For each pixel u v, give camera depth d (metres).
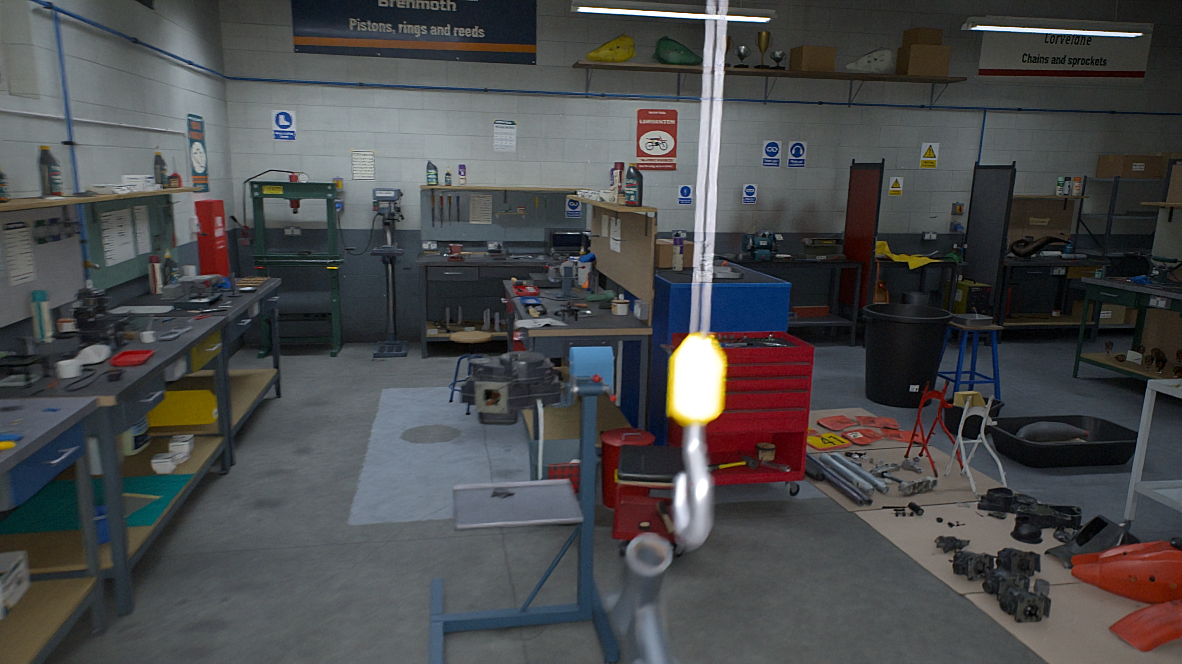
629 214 4.770
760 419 4.158
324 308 7.700
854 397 6.321
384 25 7.264
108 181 4.604
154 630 3.013
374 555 3.606
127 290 4.843
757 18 6.934
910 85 8.311
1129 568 3.357
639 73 7.777
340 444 5.006
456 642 2.967
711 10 0.665
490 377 2.803
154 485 3.785
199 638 2.966
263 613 3.133
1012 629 3.143
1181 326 6.789
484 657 2.881
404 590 3.318
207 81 6.590
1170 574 3.276
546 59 7.590
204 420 4.669
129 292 4.873
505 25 7.453
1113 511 4.290
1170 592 3.290
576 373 4.096
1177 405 6.327
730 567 3.570
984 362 7.614
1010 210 8.071
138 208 4.941
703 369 0.693
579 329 4.275
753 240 7.977
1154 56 8.749
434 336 7.239
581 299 5.138
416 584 3.366
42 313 3.634
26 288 3.621
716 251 8.307
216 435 4.567
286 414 5.574
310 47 7.191
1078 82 8.644
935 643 3.040
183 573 3.424
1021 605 3.174
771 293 4.488
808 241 8.092
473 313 7.976
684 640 3.012
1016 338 8.774
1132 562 3.351
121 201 4.692
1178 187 6.800
